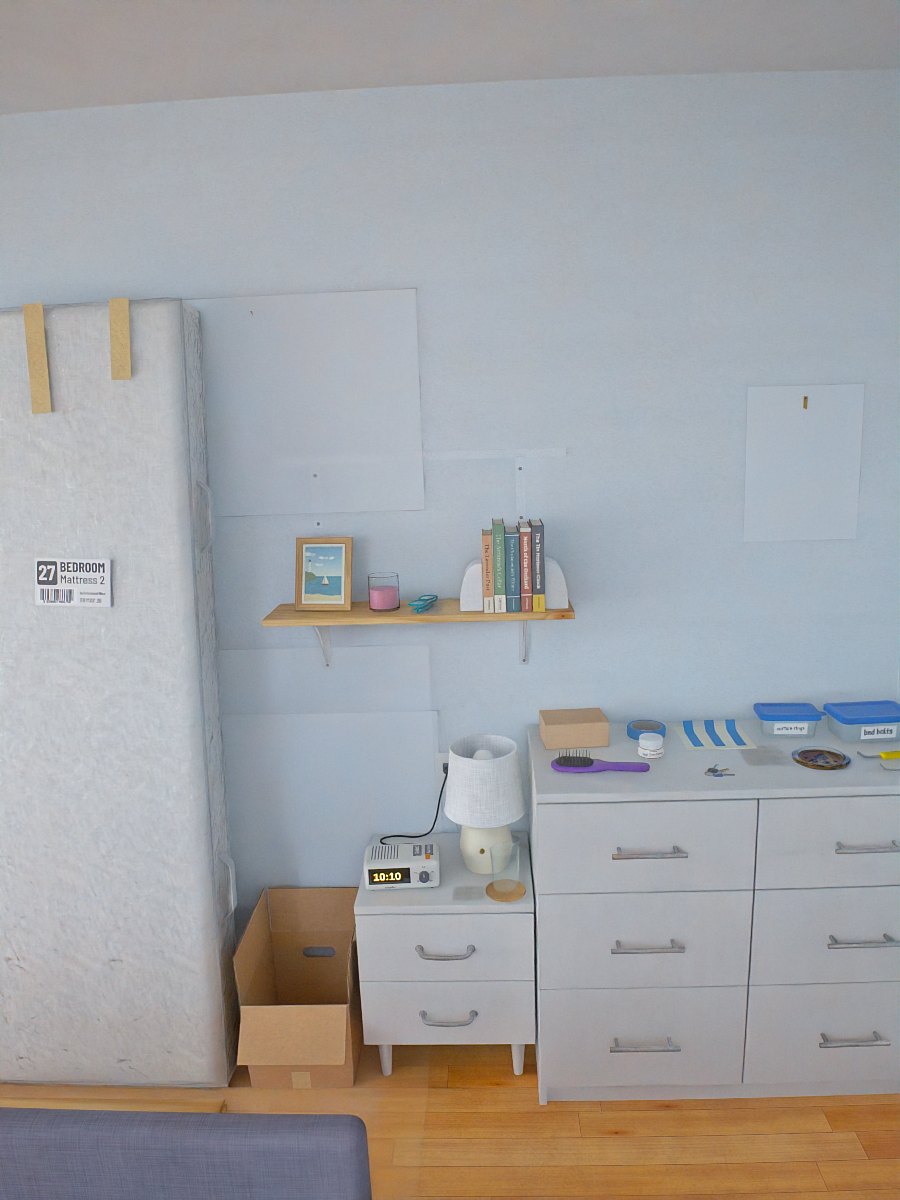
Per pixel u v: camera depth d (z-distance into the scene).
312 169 2.095
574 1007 2.031
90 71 1.869
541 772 2.038
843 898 1.947
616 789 1.929
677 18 1.725
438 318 2.160
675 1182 1.875
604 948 1.995
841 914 1.956
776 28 1.776
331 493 2.261
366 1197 0.976
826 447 2.190
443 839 2.395
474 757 2.178
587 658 2.331
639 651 2.322
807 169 2.053
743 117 2.034
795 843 1.922
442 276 2.138
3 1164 0.974
